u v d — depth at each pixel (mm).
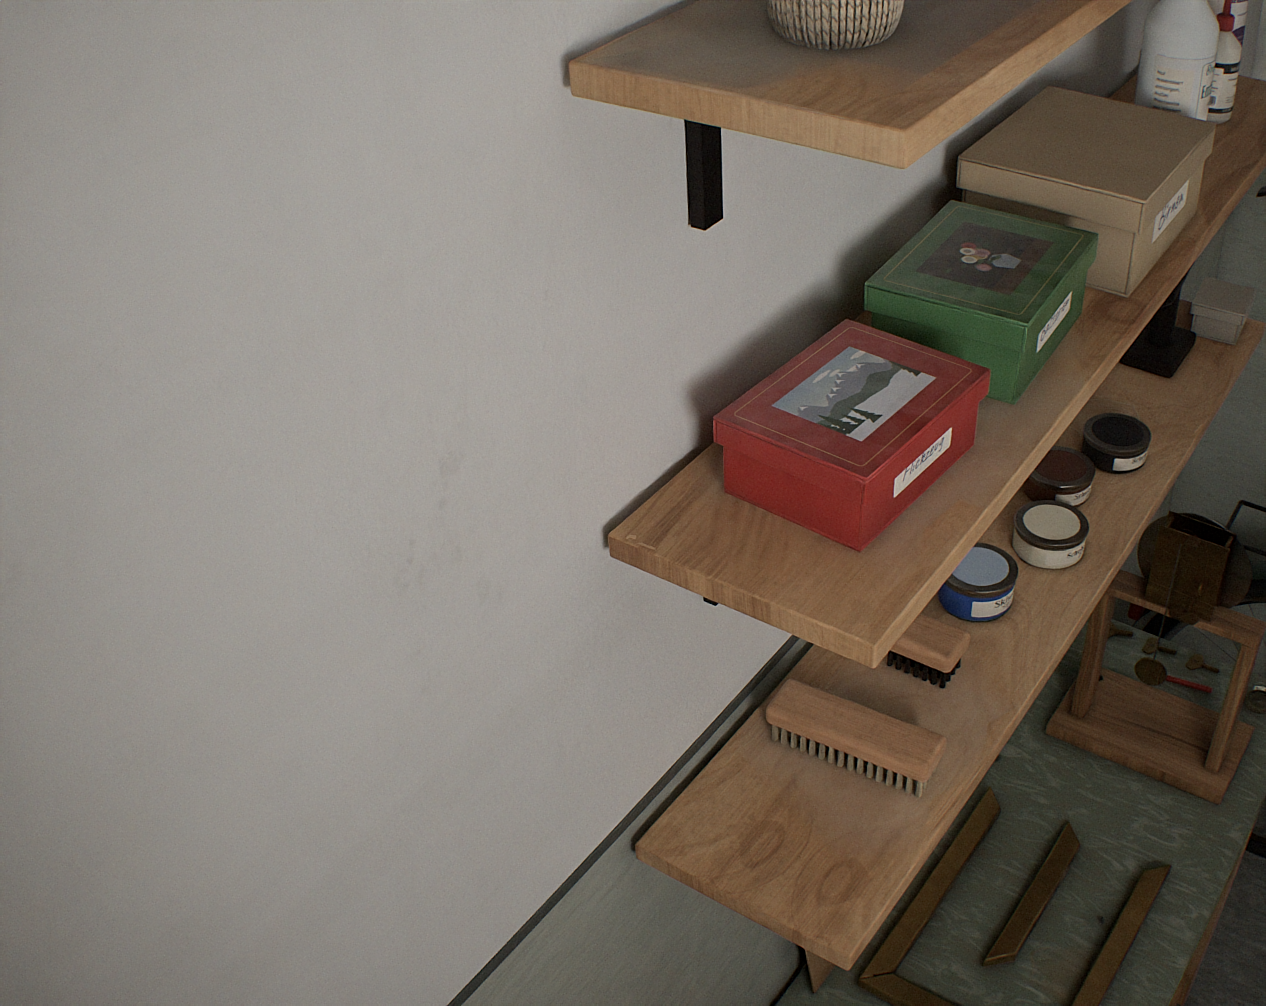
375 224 656
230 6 543
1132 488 1440
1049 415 992
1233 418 2524
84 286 530
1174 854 1694
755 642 1191
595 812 1046
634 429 913
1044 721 1899
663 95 689
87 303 534
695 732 1149
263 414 635
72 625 578
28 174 492
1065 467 1420
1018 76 710
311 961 802
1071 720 1870
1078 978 1557
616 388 879
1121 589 1724
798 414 894
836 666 1248
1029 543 1334
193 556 626
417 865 865
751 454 891
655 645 1038
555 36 718
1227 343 1671
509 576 848
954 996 1551
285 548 676
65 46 486
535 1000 1064
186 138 548
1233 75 1400
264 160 586
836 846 1081
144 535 597
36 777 585
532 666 903
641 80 693
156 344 570
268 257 606
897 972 1584
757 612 854
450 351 733
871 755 1112
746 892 1050
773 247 990
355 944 835
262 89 571
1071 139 1174
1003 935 1595
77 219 517
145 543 599
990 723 1179
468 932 945
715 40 732
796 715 1144
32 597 556
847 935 1012
